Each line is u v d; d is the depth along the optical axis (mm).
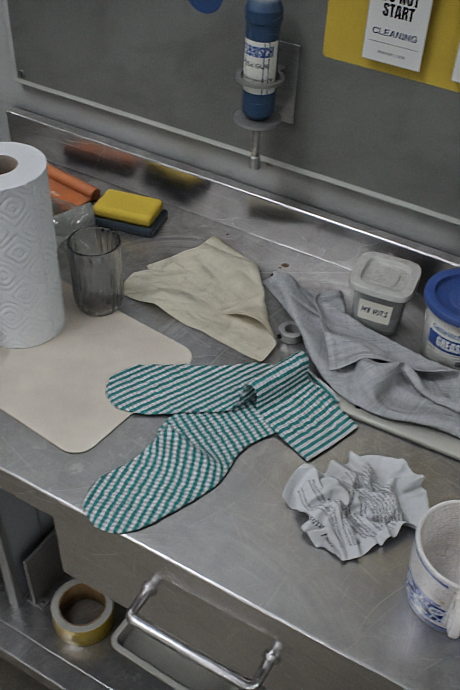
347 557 807
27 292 961
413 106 978
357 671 738
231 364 1010
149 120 1200
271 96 1012
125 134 1261
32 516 1348
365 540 820
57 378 977
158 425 931
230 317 1073
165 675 1311
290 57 1020
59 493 855
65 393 959
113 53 1162
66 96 1257
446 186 1016
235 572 794
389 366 949
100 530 838
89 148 1284
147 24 1105
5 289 950
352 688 789
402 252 1096
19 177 883
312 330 1037
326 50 993
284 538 825
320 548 818
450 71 930
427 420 922
